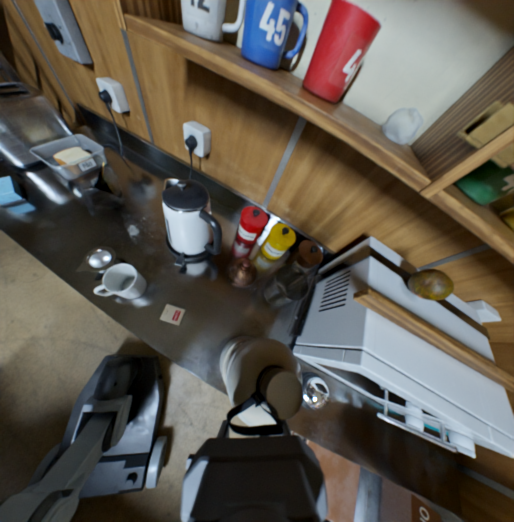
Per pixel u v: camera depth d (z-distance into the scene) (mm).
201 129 448
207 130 458
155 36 199
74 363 885
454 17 167
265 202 587
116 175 594
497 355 496
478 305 430
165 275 472
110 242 468
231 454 112
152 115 516
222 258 554
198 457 112
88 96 578
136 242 493
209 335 430
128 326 383
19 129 432
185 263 508
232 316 472
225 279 521
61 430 737
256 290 533
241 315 481
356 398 449
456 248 373
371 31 161
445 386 257
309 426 385
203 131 448
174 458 817
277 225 542
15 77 490
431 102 229
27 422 710
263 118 379
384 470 374
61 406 780
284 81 216
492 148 136
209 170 596
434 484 384
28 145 467
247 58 224
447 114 219
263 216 543
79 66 488
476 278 398
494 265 352
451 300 390
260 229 537
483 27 162
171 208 342
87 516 626
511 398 422
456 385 264
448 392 252
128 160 650
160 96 450
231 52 231
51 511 326
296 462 105
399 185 344
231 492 85
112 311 388
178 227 389
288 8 179
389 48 210
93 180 553
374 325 277
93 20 360
